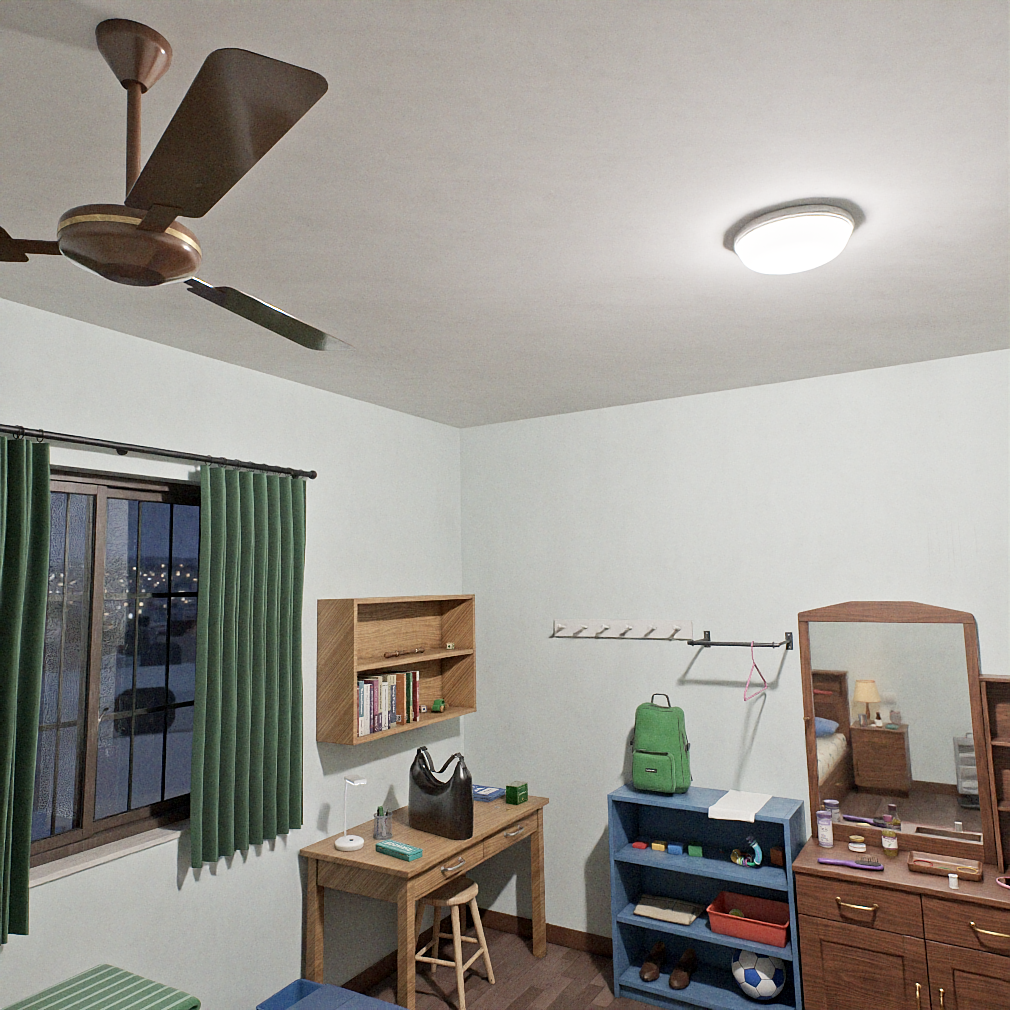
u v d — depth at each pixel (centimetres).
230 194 185.3
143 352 288.9
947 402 335.1
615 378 356.9
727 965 361.2
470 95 149.7
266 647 320.4
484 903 430.1
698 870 340.2
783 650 360.7
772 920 348.4
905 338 307.7
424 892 317.7
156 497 304.8
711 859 352.4
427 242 212.2
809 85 149.5
